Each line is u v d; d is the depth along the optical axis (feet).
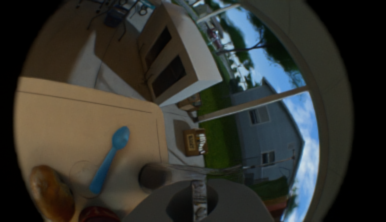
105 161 0.499
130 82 3.472
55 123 0.285
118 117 0.675
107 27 2.576
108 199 0.438
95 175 0.424
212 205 0.210
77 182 0.320
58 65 1.169
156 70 3.407
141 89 3.850
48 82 0.223
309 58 1.878
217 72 2.893
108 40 2.707
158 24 2.593
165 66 2.986
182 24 2.384
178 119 5.341
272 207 2.307
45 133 0.211
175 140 4.789
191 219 0.243
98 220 0.247
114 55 2.968
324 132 1.772
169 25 2.291
